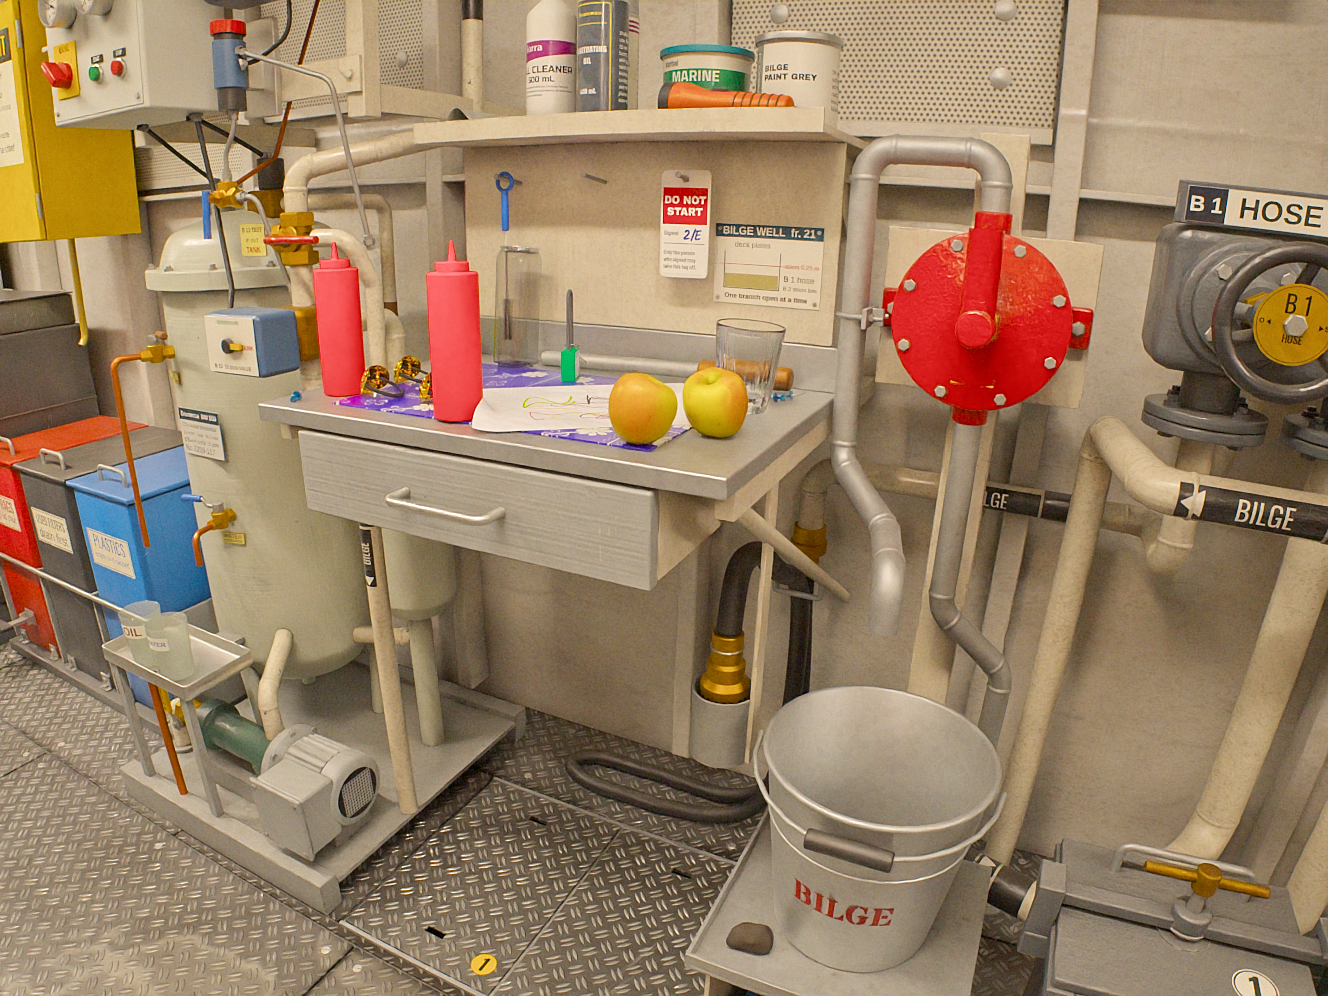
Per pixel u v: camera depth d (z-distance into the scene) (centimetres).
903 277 91.4
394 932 125.9
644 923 130.5
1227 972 70.0
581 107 98.8
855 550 142.4
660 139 103.5
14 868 129.0
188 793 143.8
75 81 109.0
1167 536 91.7
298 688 182.8
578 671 179.6
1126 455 83.6
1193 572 118.1
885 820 102.6
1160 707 126.6
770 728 91.3
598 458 77.2
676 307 113.0
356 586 157.0
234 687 180.2
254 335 105.2
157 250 199.7
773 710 160.6
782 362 108.6
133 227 184.7
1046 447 122.8
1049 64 102.7
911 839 76.7
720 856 146.1
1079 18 95.9
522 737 178.6
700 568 150.9
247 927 123.7
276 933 123.2
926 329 91.5
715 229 107.0
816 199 100.0
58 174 164.5
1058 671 113.9
